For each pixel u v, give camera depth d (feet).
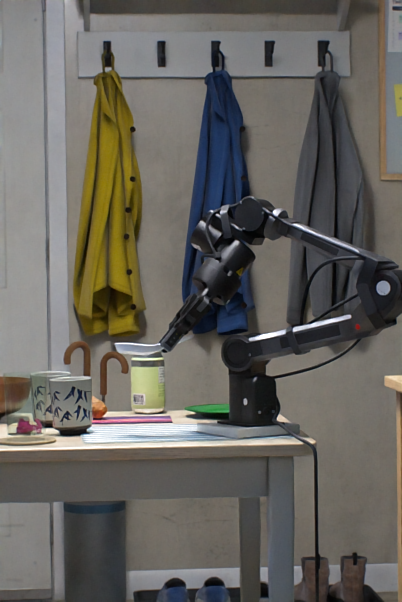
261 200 8.785
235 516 16.040
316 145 15.457
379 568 16.136
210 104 15.508
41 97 15.798
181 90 15.905
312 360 16.067
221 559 16.038
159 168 15.905
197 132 15.927
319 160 15.536
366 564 16.153
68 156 15.832
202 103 15.924
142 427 9.265
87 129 15.841
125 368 14.923
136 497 8.554
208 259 8.807
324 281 15.501
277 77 15.977
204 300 8.598
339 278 15.615
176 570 15.988
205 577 15.986
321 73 15.554
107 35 15.771
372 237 16.087
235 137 15.475
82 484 8.530
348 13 16.020
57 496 8.521
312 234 8.528
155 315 15.933
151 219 15.910
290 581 8.591
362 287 8.405
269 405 8.737
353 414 16.111
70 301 15.864
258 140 15.976
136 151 15.883
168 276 15.935
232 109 15.543
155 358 10.099
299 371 8.999
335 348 16.082
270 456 8.453
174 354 15.957
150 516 15.973
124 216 15.342
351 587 14.996
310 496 16.095
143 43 15.800
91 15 15.820
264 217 8.706
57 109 15.771
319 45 15.928
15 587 15.883
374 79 16.054
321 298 15.544
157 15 15.871
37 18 15.779
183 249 15.941
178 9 15.886
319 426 16.087
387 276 8.346
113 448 8.377
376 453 16.138
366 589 15.937
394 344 16.129
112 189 15.343
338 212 15.540
